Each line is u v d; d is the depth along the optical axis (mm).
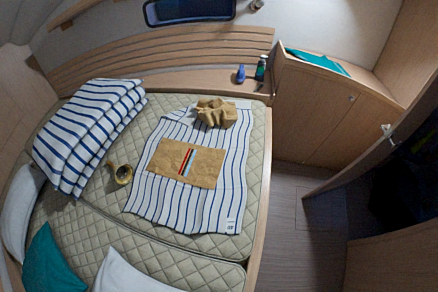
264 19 675
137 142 607
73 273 245
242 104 723
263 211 501
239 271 348
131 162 553
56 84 828
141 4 551
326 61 701
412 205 543
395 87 559
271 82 853
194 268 352
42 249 226
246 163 546
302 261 851
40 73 645
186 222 425
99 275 244
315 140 1010
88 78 893
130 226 425
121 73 924
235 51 865
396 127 325
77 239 356
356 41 647
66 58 681
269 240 975
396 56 466
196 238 404
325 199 1122
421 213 715
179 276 335
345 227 948
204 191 478
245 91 761
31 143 636
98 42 680
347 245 839
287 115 902
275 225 1038
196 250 389
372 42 594
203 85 854
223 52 872
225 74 930
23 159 550
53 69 703
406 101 465
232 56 898
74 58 706
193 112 690
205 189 481
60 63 691
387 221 795
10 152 473
